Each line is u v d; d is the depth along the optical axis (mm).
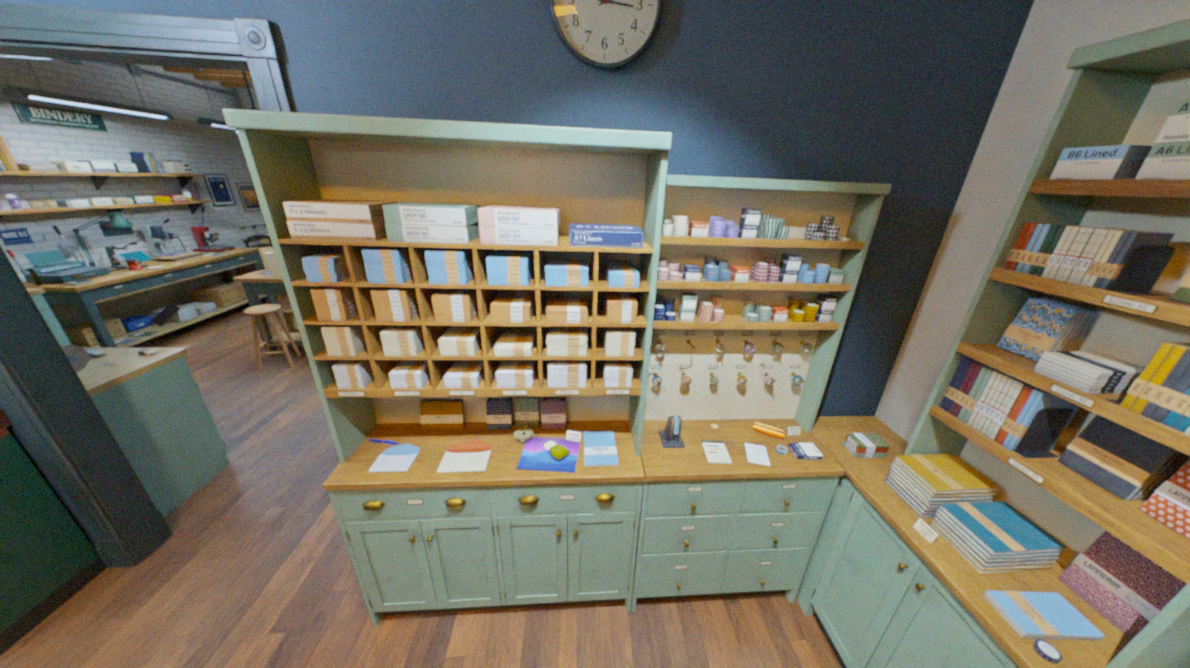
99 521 1791
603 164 1335
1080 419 1120
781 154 1394
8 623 1575
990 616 1012
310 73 1191
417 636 1675
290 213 1113
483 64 1216
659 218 1177
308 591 1837
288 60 1174
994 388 1179
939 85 1343
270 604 1776
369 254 1160
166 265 4300
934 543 1216
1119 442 985
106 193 4171
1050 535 1144
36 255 3528
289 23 1139
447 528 1504
